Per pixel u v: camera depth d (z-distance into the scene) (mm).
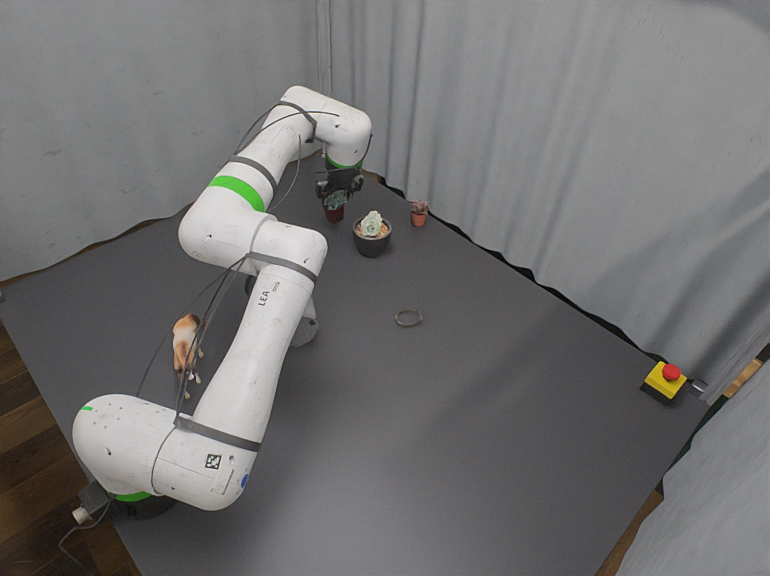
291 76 1686
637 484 1072
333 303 1399
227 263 980
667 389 1184
